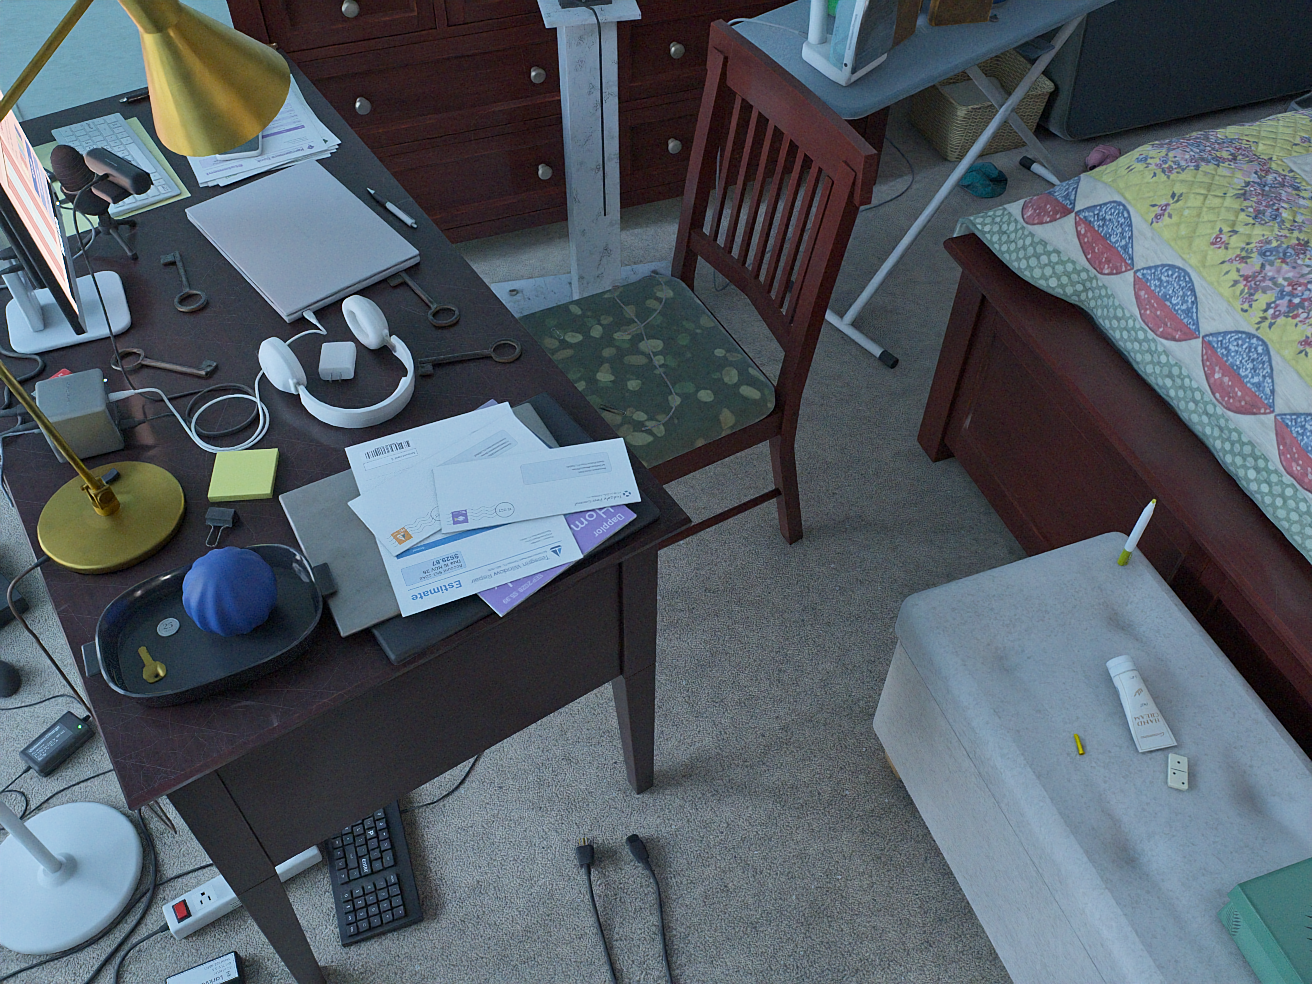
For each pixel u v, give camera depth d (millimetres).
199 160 1897
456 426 1466
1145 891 1409
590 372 2000
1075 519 2068
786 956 1797
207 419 1512
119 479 1414
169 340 1613
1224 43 3244
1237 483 1745
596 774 1997
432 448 1440
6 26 2545
